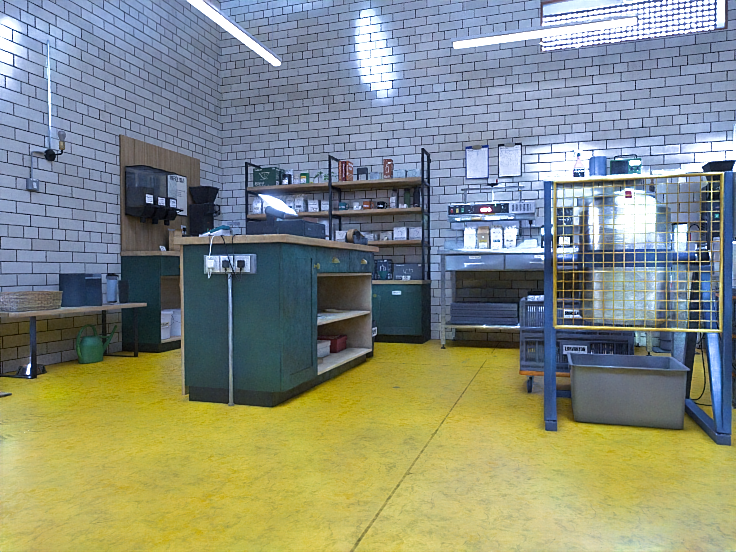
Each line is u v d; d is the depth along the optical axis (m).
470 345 5.204
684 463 1.997
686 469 1.937
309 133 6.096
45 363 4.199
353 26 5.911
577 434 2.358
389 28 5.786
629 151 5.091
